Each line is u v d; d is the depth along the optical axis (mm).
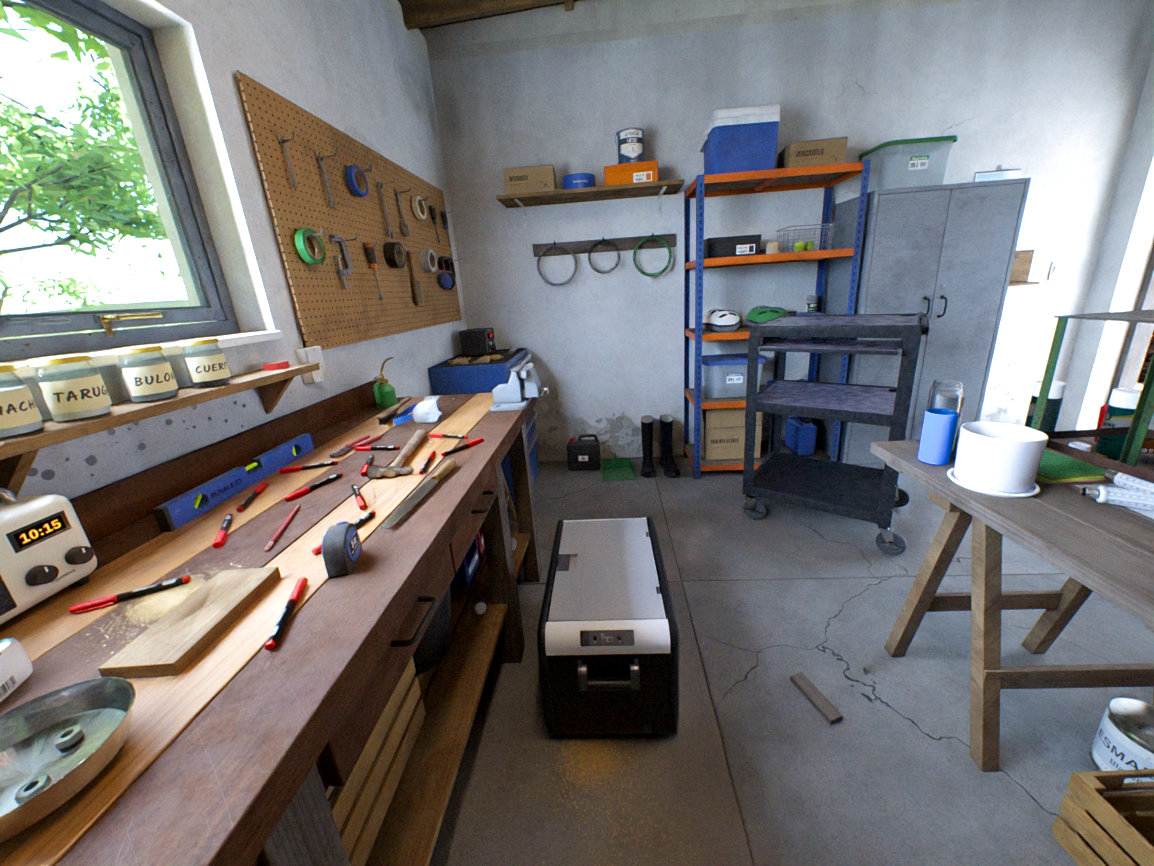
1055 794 1048
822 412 1965
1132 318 836
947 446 1132
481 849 1019
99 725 426
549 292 2959
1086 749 1139
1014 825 996
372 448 1203
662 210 2769
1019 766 1111
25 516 607
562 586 1307
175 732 427
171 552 755
